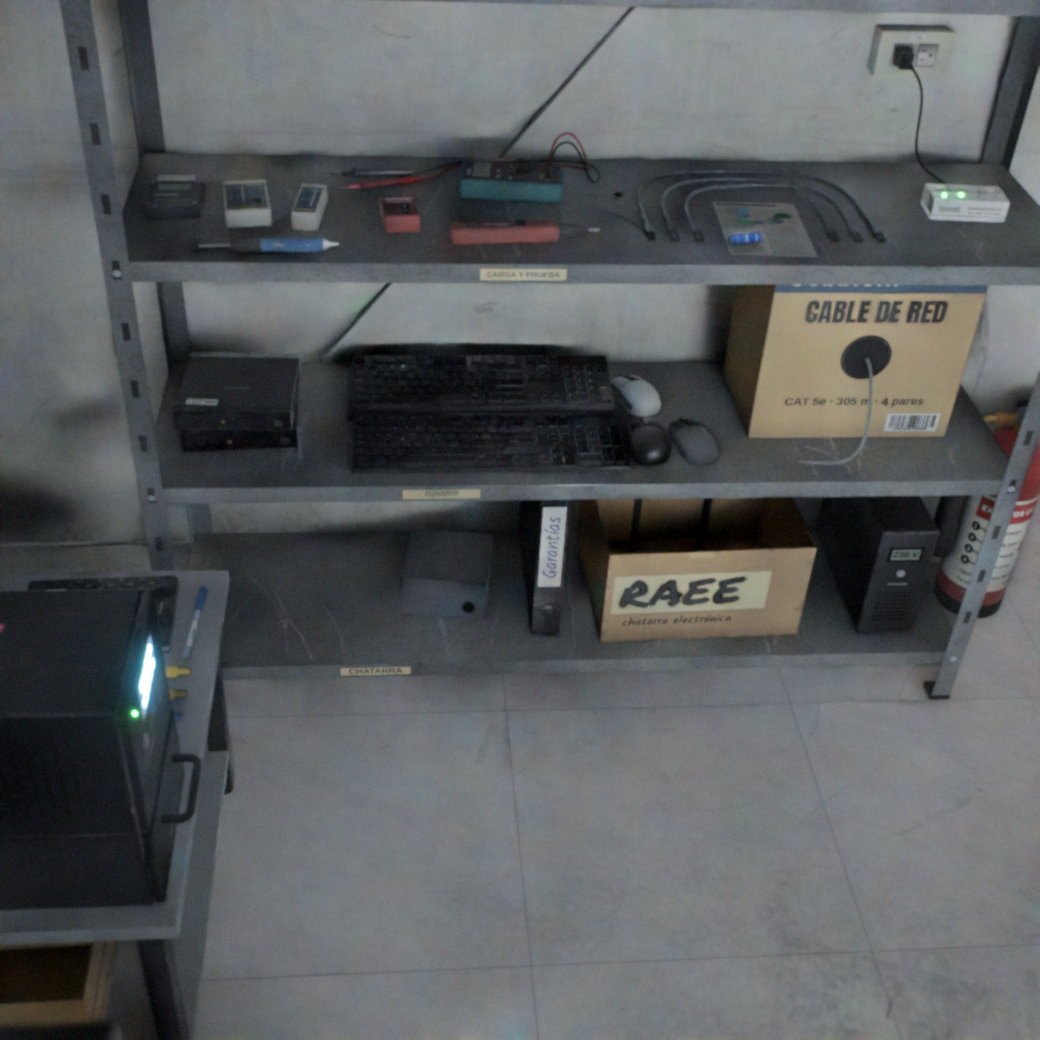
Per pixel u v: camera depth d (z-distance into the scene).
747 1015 1.918
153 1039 1.729
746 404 2.202
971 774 2.306
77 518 2.530
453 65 2.057
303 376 2.290
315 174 2.039
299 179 2.022
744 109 2.138
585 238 1.908
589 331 2.368
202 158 2.067
